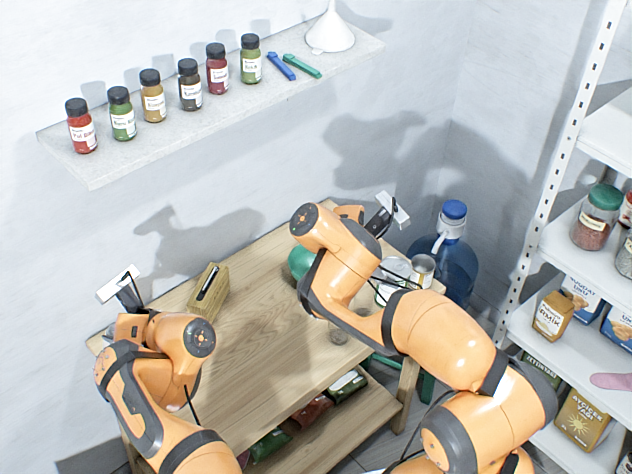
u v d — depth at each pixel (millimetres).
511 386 1070
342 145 2178
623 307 1854
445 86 2406
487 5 2221
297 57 1645
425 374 2523
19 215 1499
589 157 2198
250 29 1658
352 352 1844
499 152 2461
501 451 1052
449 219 2459
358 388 2391
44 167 1476
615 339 2202
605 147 1688
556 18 2065
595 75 1604
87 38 1380
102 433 2144
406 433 2527
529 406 1062
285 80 1577
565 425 2385
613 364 2159
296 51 1663
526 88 2255
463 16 2246
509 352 2792
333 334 1881
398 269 1626
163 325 1309
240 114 1491
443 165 2699
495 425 1039
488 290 2836
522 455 1107
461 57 2374
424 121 2438
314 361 1819
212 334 1296
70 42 1360
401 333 1134
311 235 1318
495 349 1080
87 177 1324
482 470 1068
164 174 1725
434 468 1255
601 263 1938
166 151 1404
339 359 1827
